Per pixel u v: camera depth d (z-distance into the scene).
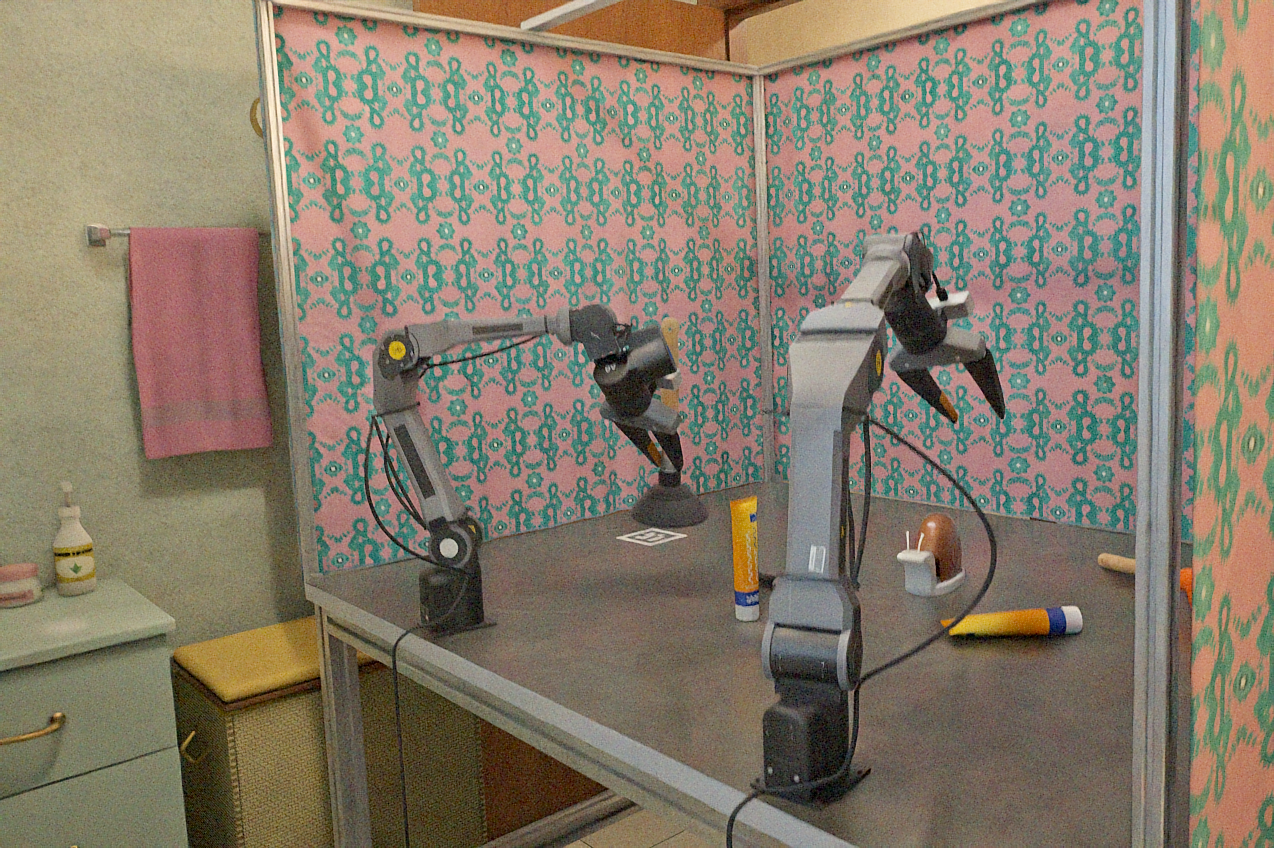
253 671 1.836
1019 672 1.209
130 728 1.623
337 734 1.740
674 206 2.255
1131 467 1.822
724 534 1.956
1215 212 0.609
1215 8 0.592
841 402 0.951
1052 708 1.104
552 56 2.017
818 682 0.939
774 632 0.955
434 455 1.457
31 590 1.758
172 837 1.675
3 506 1.835
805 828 0.891
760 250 2.409
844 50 2.159
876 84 2.142
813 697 0.939
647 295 2.220
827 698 0.935
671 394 1.554
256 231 2.018
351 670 1.749
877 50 2.131
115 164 1.918
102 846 1.607
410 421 1.430
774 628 0.959
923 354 1.324
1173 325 0.612
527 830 2.051
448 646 1.387
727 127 2.344
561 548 1.902
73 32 1.860
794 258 2.366
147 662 1.634
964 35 1.976
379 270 1.816
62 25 1.848
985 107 1.967
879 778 0.965
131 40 1.923
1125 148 1.770
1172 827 0.658
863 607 1.478
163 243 1.906
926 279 1.289
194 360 1.953
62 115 1.857
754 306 2.425
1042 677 1.191
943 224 2.058
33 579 1.769
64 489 1.769
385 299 1.825
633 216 2.186
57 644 1.538
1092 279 1.845
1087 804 0.901
